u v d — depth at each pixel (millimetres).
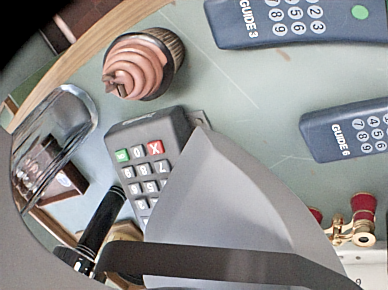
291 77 194
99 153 305
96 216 327
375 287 337
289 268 57
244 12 134
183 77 208
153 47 149
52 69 192
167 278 111
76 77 205
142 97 178
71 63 189
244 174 77
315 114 208
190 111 240
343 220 304
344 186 283
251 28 145
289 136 247
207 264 54
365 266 357
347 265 368
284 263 58
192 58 190
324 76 187
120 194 354
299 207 80
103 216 331
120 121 258
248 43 157
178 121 227
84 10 693
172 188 108
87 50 178
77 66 194
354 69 174
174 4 144
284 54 177
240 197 79
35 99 227
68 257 271
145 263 51
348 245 354
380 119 187
